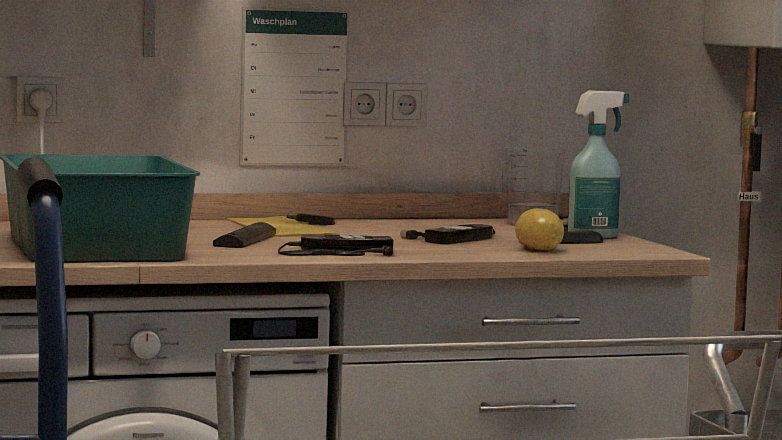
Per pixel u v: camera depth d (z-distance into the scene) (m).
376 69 3.624
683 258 3.162
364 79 3.620
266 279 2.949
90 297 2.911
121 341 2.924
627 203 3.812
